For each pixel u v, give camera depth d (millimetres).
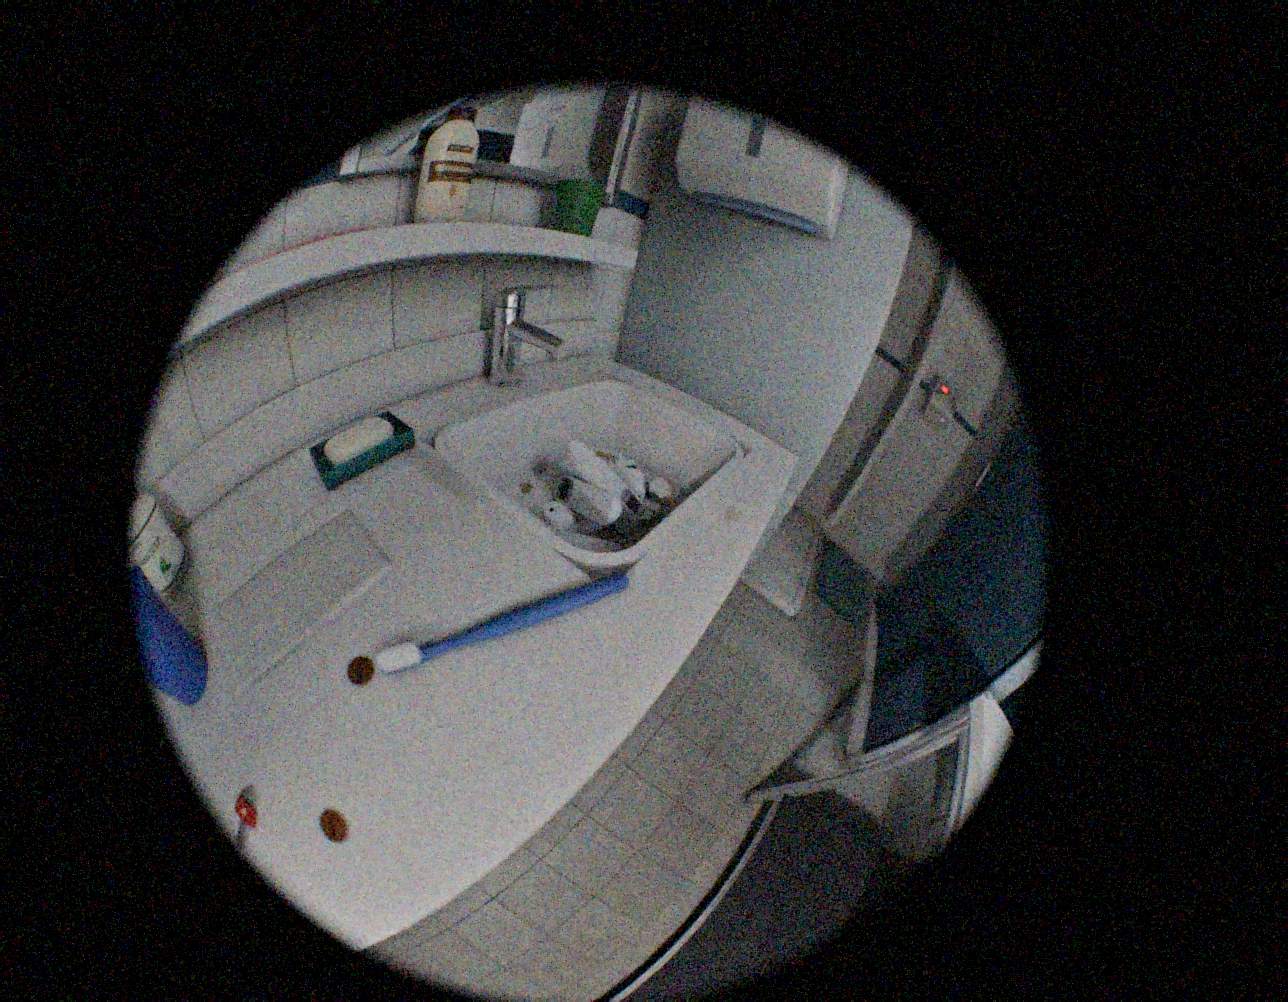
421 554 236
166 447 117
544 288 326
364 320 284
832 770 848
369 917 60
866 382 1208
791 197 221
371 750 137
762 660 1174
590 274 506
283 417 260
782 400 544
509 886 547
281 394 246
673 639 224
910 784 726
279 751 111
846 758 867
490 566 240
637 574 258
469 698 174
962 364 667
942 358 761
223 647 131
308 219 118
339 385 306
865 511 1566
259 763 97
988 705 185
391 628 191
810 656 1210
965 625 545
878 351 1057
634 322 657
